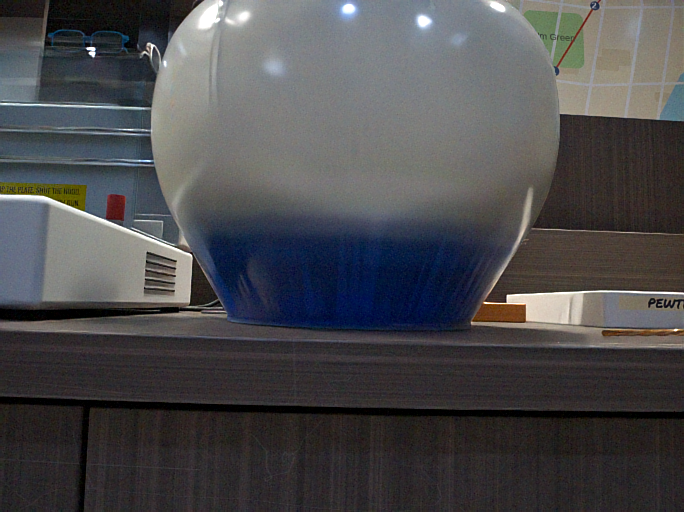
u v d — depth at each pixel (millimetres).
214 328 286
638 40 865
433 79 275
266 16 284
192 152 310
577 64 855
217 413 245
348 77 271
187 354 227
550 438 250
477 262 328
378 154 276
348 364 230
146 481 240
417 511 244
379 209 287
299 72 274
